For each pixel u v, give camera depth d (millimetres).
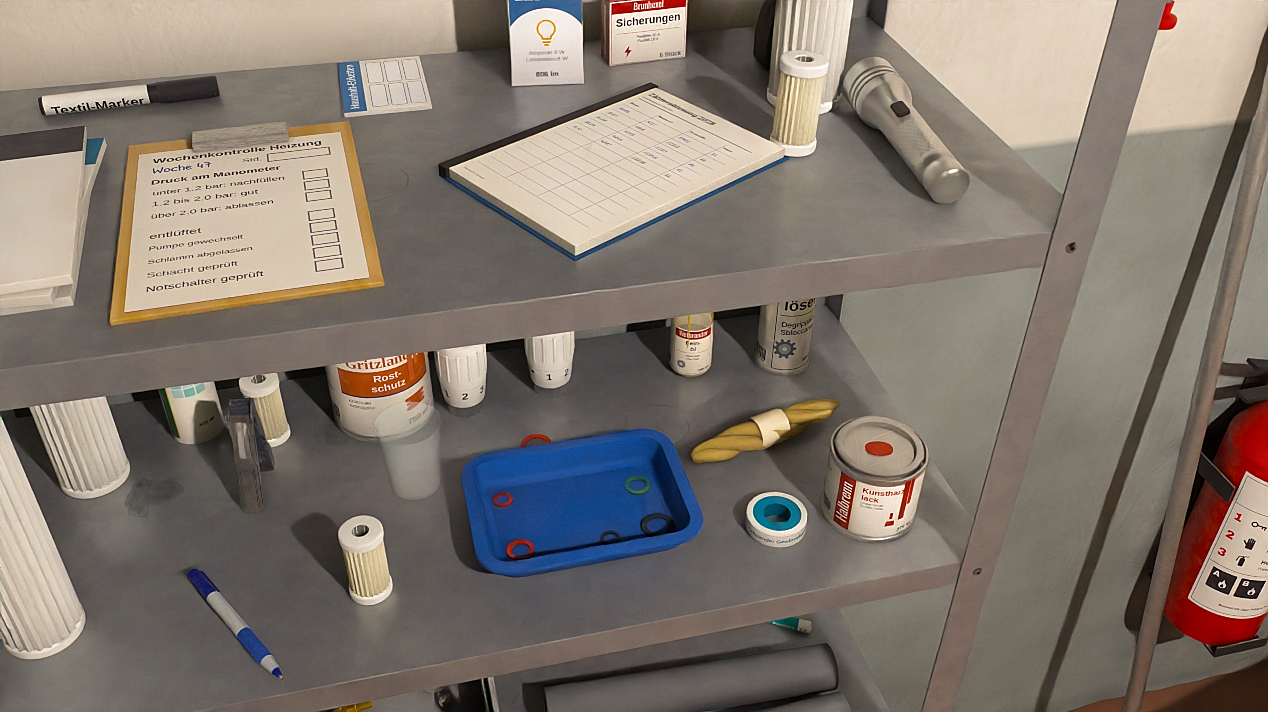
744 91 980
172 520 1041
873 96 900
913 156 847
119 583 982
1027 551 1745
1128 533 1784
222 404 1168
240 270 745
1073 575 1815
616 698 1266
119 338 693
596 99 963
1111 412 1596
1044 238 811
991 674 1929
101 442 1039
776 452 1125
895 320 1391
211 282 733
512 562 968
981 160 889
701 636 1396
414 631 947
